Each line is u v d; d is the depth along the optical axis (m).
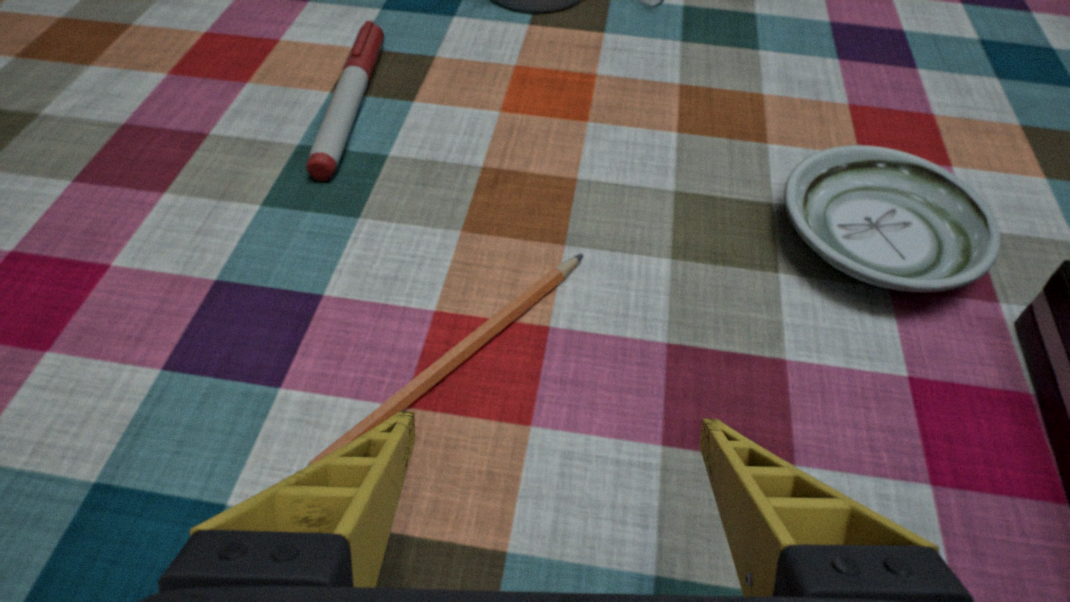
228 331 0.306
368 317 0.314
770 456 0.168
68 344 0.299
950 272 0.325
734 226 0.359
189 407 0.281
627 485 0.266
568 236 0.350
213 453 0.269
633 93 0.432
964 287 0.337
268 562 0.121
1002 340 0.317
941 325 0.321
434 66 0.444
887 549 0.127
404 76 0.436
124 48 0.447
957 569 0.249
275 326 0.309
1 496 0.255
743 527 0.152
